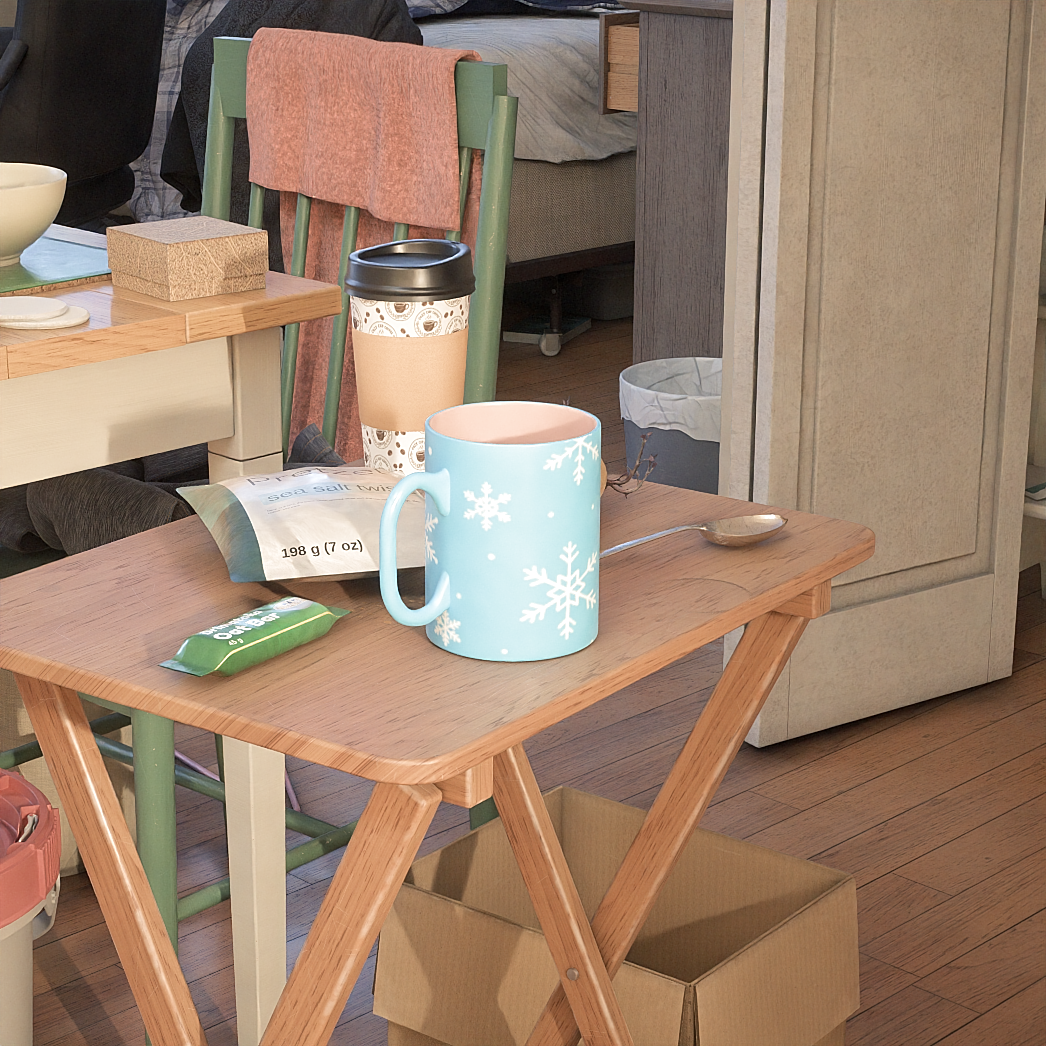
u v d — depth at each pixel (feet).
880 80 8.870
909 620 9.667
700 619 4.396
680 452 11.262
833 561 4.760
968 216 9.318
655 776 9.180
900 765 9.300
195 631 4.316
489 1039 6.340
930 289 9.293
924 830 8.714
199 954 7.744
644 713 9.812
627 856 5.356
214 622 4.363
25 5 12.148
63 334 5.508
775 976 6.252
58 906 8.073
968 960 7.738
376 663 4.162
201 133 14.219
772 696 9.308
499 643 4.156
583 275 17.173
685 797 5.219
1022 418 9.768
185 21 16.184
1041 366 10.691
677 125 12.097
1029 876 8.346
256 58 7.528
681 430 11.210
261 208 7.720
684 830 5.244
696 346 12.312
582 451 4.113
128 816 8.371
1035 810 8.893
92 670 4.120
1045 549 11.061
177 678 4.085
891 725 9.702
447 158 7.098
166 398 5.923
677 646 4.300
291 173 7.543
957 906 8.116
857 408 9.217
